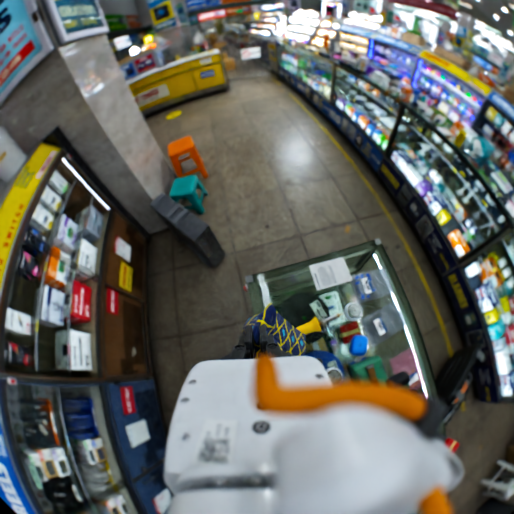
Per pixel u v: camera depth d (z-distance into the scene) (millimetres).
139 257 1648
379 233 1726
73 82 575
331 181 2063
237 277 1662
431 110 1081
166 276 1721
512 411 579
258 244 1786
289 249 1736
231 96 3423
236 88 3650
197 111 3237
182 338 1458
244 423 75
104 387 768
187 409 85
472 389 919
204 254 1480
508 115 821
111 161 1141
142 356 1271
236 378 113
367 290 578
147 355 1317
